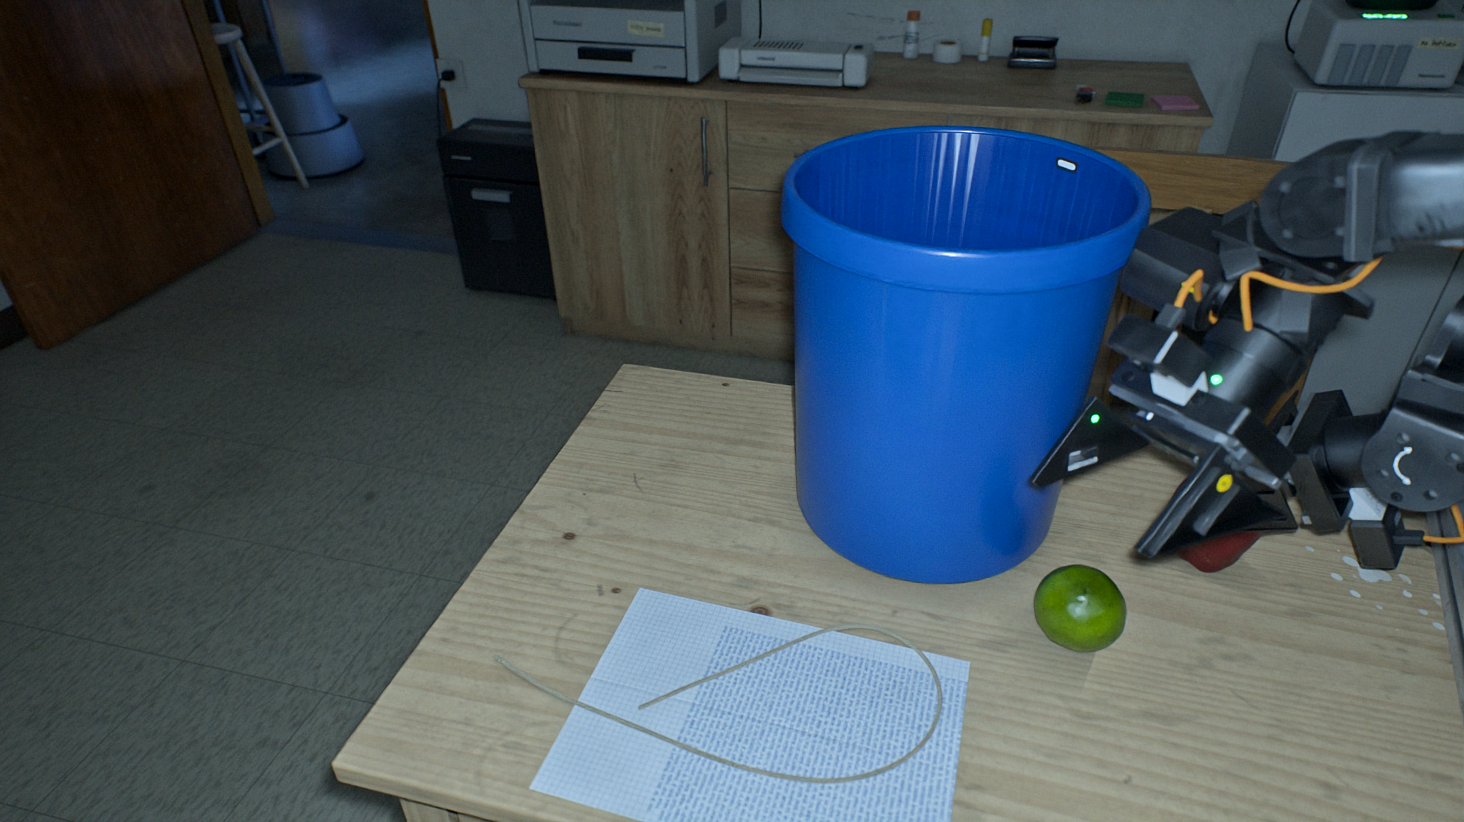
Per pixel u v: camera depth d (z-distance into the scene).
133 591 1.886
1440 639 0.781
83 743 1.591
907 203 0.898
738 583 0.843
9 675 1.717
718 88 2.195
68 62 2.638
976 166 0.872
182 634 1.787
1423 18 1.816
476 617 0.815
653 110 2.261
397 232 3.392
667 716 0.724
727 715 0.724
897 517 0.793
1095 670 0.756
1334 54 1.868
